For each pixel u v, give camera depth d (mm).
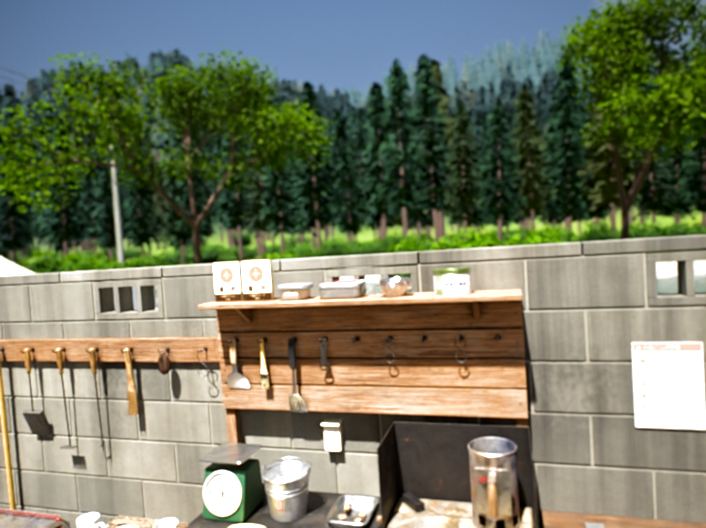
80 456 2602
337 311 2085
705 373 1791
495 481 1697
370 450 2158
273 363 2180
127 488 2529
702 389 1789
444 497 1995
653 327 1829
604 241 1863
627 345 1856
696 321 1790
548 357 1936
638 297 1838
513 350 1897
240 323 2215
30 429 2648
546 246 1917
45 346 2600
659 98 11736
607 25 15302
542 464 1966
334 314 2090
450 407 1974
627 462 1877
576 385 1913
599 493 1910
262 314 2182
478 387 2016
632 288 1842
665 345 1815
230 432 2278
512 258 1956
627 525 1819
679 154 49126
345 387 2093
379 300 1893
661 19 15166
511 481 1739
